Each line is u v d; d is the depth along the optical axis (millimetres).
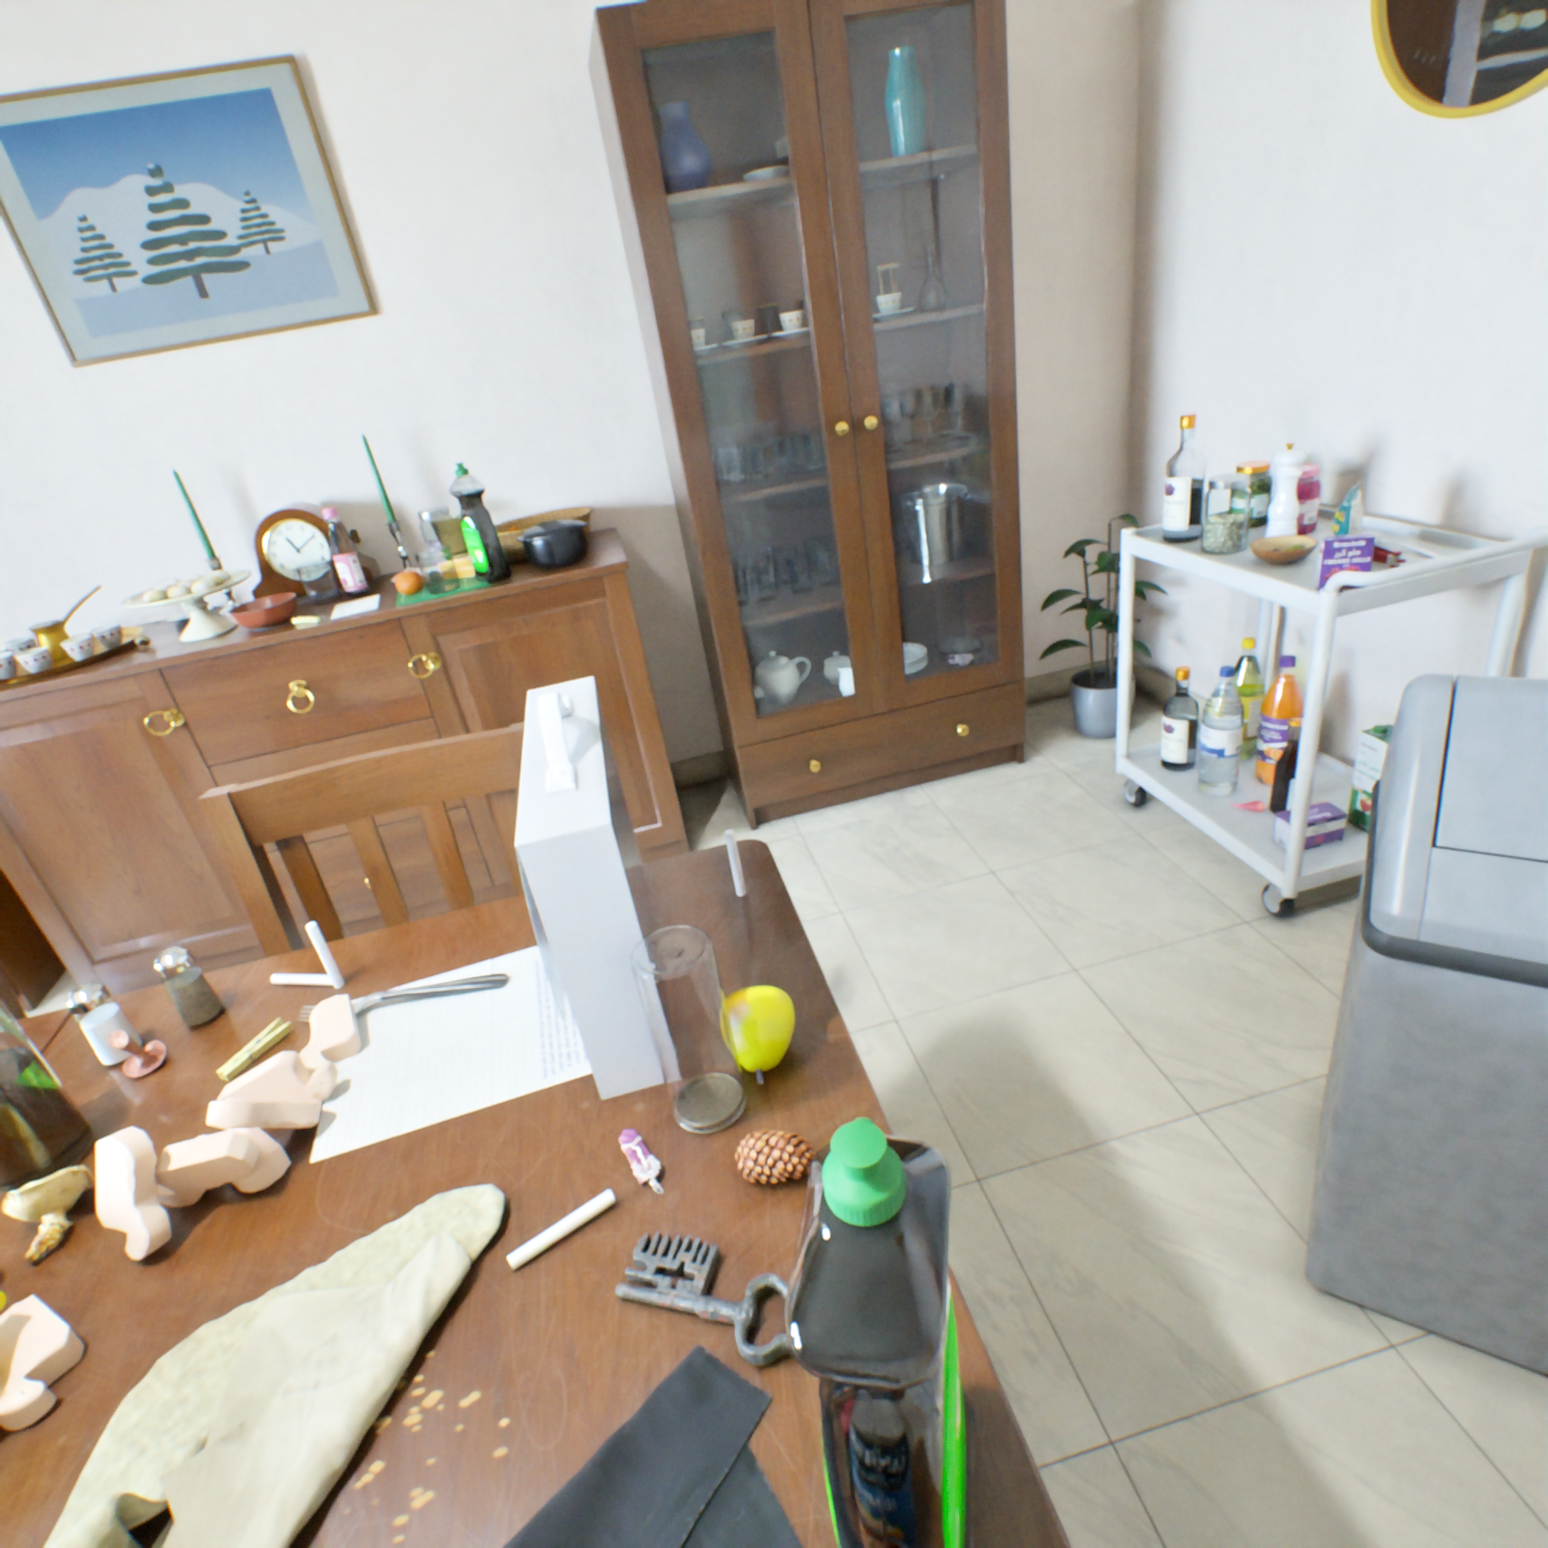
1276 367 2109
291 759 2159
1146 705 2891
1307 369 2023
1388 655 1988
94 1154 780
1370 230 1791
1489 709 930
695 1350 536
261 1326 593
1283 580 1695
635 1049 724
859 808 2607
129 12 1902
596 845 639
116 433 2211
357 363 2250
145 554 2334
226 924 2311
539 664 2184
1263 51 1939
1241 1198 1363
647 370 2389
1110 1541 1025
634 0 2060
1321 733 2241
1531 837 888
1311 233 1928
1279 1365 1155
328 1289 616
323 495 2360
